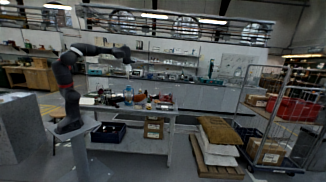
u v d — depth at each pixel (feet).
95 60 12.056
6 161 4.735
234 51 11.678
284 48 23.264
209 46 11.566
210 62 11.257
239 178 4.975
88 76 10.483
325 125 4.470
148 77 10.546
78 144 3.840
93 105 4.488
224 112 11.562
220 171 4.902
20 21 13.239
